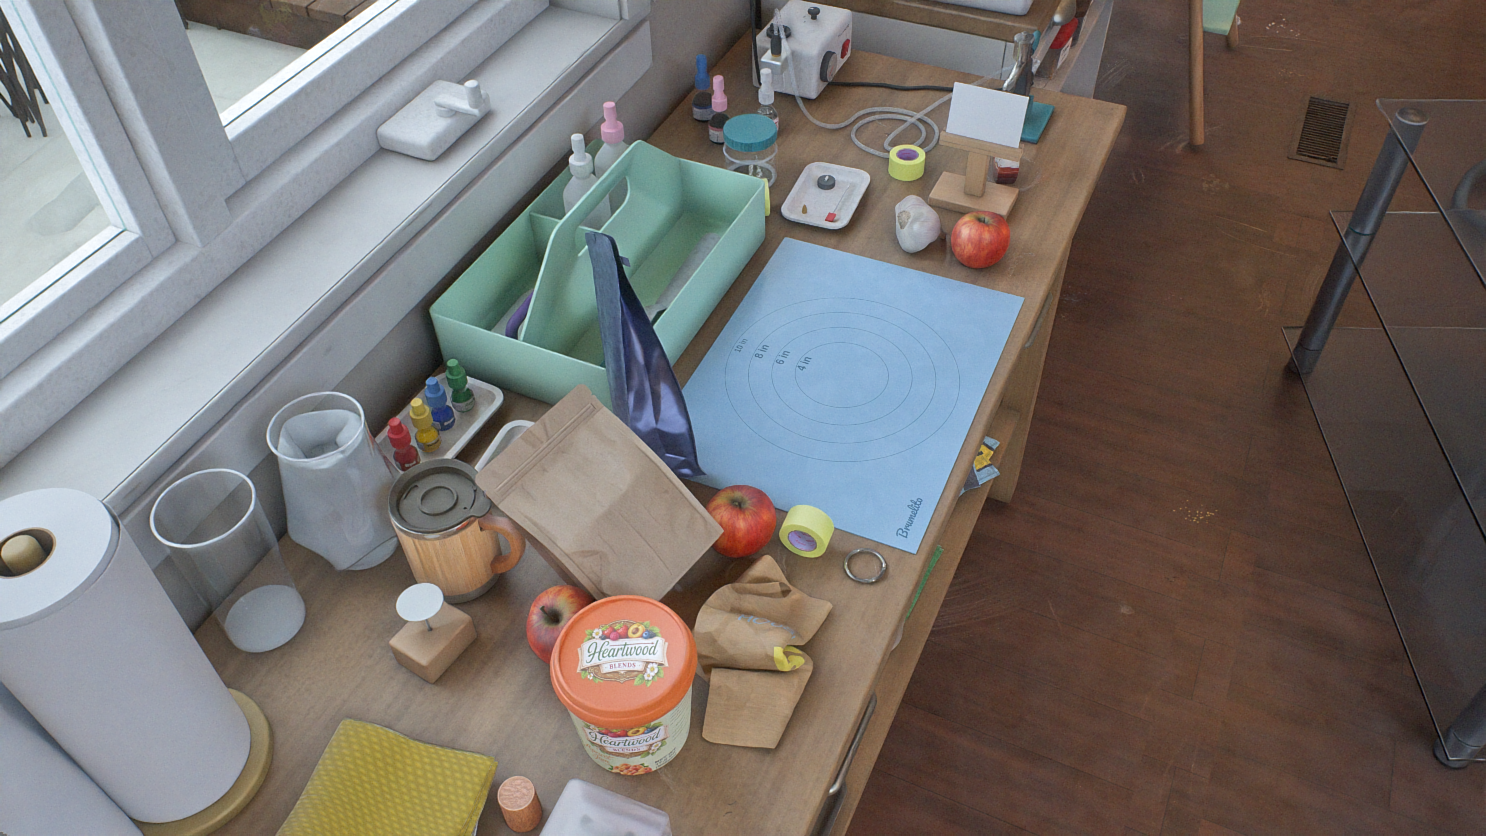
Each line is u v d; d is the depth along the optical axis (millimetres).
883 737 1586
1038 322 1446
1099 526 2125
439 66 1344
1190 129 2914
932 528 1123
